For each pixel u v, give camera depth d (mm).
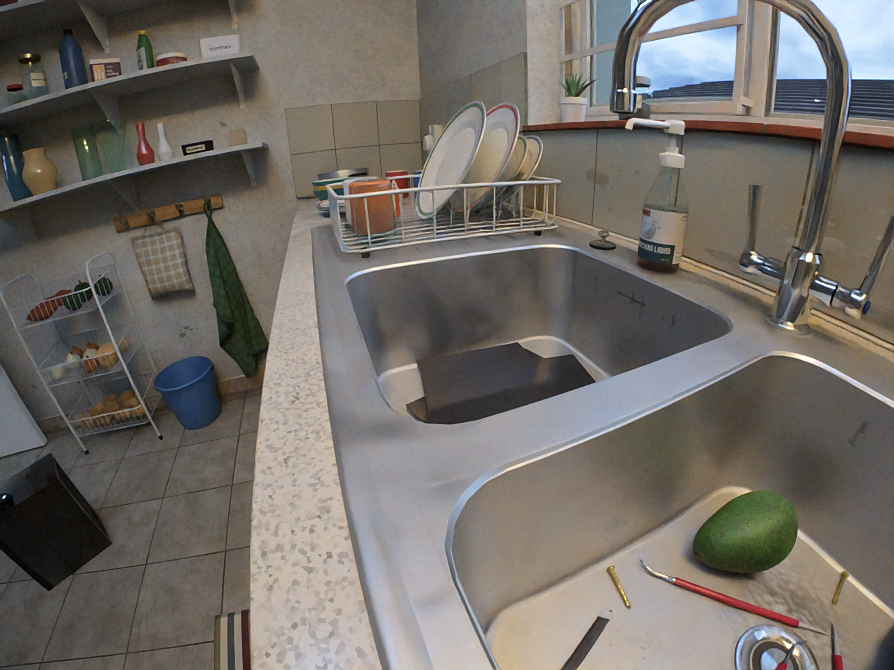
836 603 197
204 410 1506
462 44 1046
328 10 1222
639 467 246
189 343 1603
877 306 271
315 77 1336
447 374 514
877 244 260
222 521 1092
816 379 256
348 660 107
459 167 662
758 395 291
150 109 1130
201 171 1325
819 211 255
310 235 765
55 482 773
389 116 1515
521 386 482
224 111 1259
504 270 585
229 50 1043
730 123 382
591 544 266
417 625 118
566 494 222
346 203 733
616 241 628
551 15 735
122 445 1385
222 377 1740
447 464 194
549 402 237
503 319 618
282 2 1141
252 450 1414
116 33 939
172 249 1347
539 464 200
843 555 223
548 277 614
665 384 246
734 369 258
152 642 692
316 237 721
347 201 728
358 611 125
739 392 275
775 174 352
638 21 244
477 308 593
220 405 1638
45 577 728
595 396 240
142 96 1093
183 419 1470
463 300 579
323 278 479
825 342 282
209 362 1570
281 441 213
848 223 285
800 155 316
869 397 211
